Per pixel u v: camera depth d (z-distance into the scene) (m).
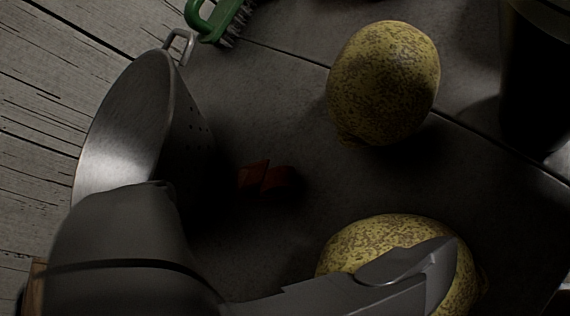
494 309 0.119
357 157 0.212
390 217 0.134
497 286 0.124
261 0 0.378
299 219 0.225
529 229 0.122
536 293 0.106
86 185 0.338
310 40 0.287
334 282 0.070
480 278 0.106
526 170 0.133
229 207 0.278
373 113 0.153
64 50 0.342
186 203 0.253
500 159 0.146
